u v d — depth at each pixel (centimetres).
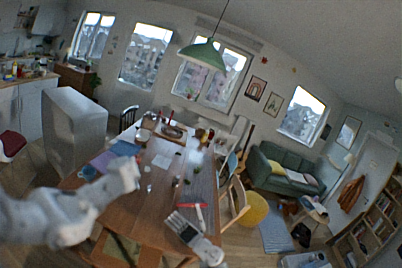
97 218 49.3
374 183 124.7
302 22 118.1
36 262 28.5
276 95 267.9
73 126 83.8
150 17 231.8
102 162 81.3
